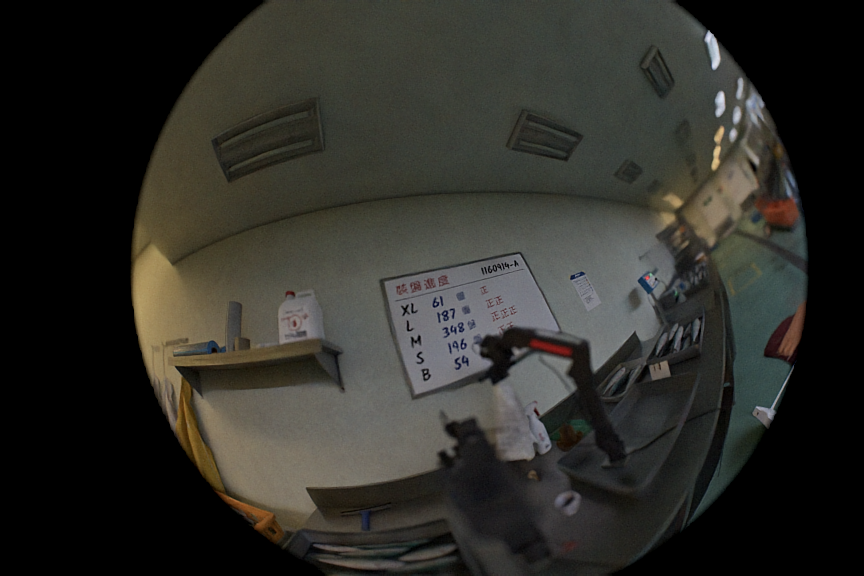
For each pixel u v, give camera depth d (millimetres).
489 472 162
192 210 344
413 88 687
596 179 1929
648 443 288
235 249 713
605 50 546
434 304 962
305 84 412
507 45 568
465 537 196
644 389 562
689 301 1076
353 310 843
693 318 749
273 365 563
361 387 680
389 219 1177
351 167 934
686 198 4990
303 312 596
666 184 2825
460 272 1099
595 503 189
